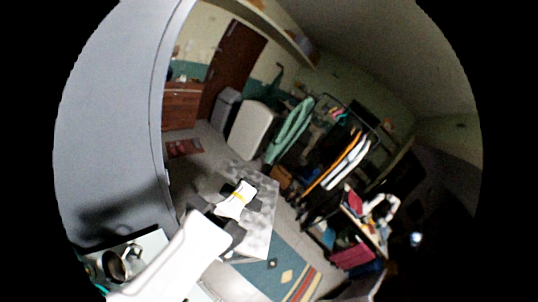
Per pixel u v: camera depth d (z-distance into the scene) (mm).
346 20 788
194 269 74
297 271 1008
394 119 1879
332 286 898
